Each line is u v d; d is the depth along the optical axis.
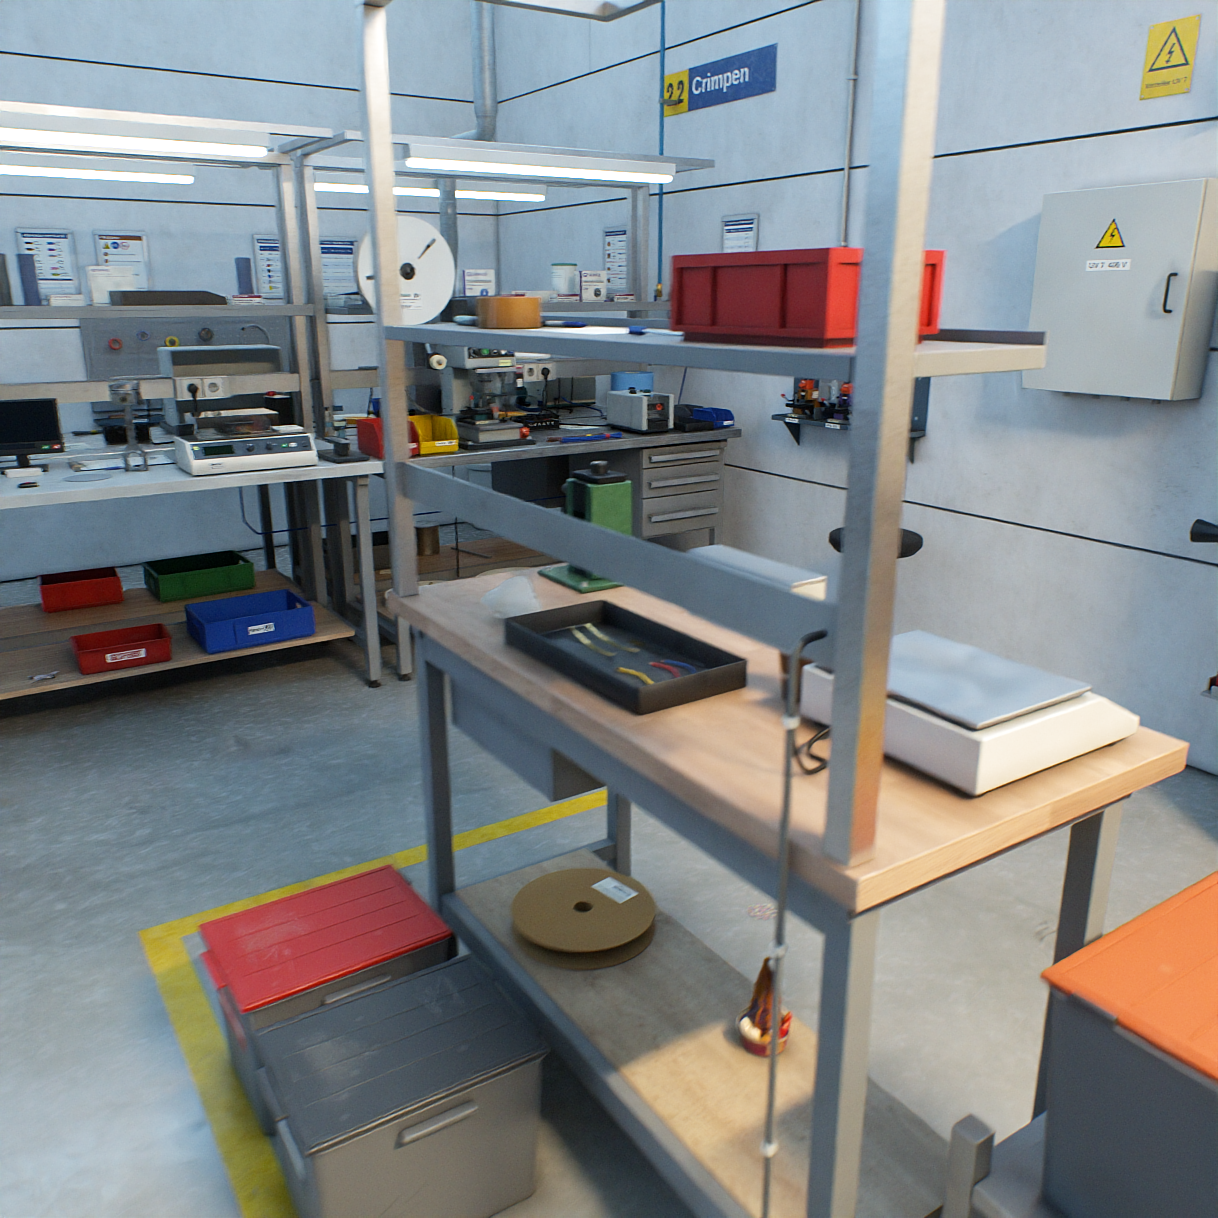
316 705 3.847
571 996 1.946
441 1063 1.639
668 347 1.207
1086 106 3.264
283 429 3.632
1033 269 3.501
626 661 1.702
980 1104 1.954
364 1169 1.546
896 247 0.914
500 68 6.188
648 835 2.918
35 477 3.440
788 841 1.145
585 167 4.104
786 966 2.351
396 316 1.930
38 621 4.185
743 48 4.474
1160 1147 1.077
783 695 1.552
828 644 1.096
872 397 0.961
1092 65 3.228
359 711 3.790
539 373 4.741
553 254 6.025
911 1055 2.079
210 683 4.069
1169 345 3.001
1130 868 2.747
